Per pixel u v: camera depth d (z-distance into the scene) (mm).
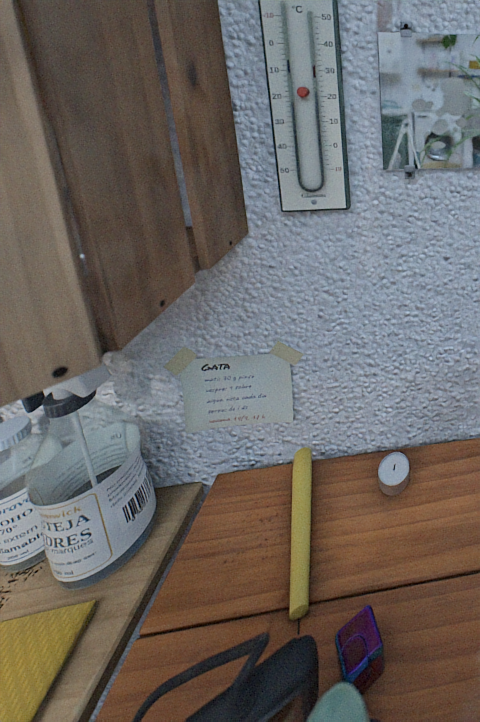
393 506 403
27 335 183
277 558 358
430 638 308
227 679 286
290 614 313
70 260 191
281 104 355
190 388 420
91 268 205
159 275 252
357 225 410
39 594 347
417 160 395
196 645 303
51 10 181
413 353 458
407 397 471
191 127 292
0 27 163
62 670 303
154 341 404
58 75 184
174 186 270
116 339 217
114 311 214
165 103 353
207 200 312
